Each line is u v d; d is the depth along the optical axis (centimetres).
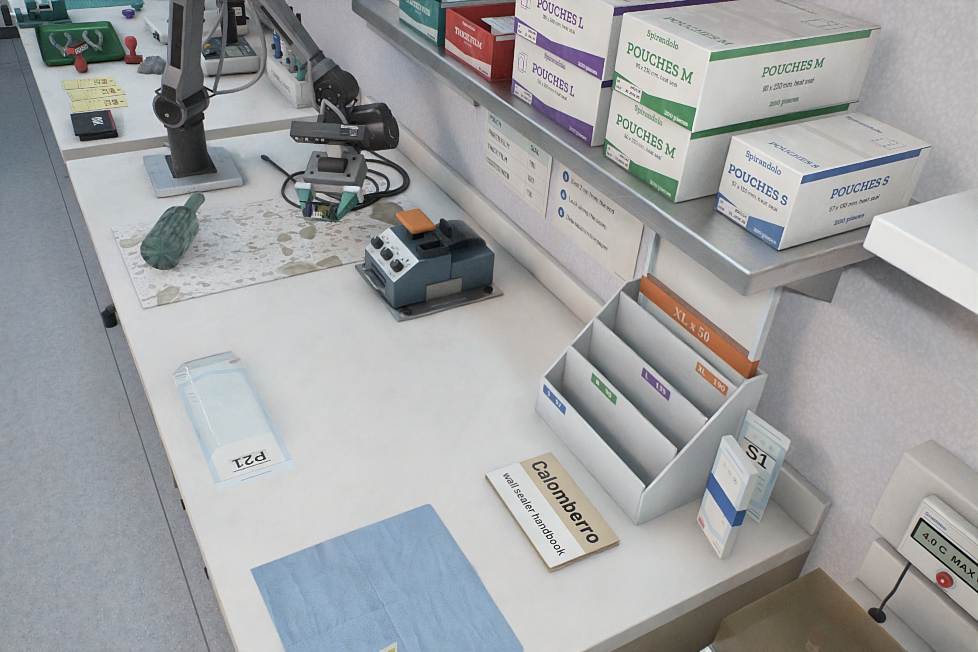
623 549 90.4
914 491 76.4
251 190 151.9
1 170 342.6
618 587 86.3
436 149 158.3
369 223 144.3
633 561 89.1
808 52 67.8
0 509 201.4
